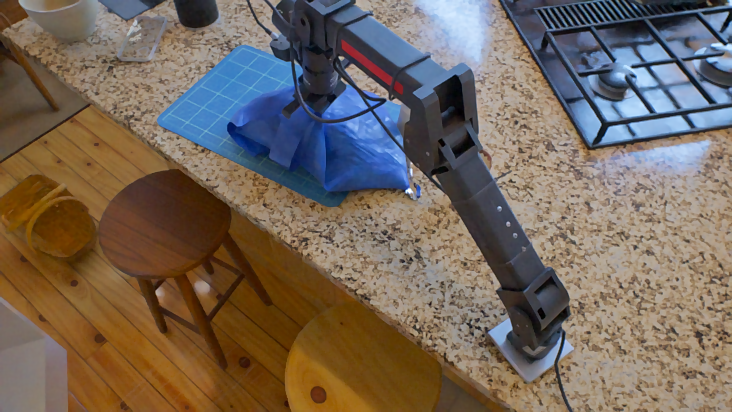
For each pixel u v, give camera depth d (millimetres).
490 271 899
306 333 1171
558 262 908
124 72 1212
